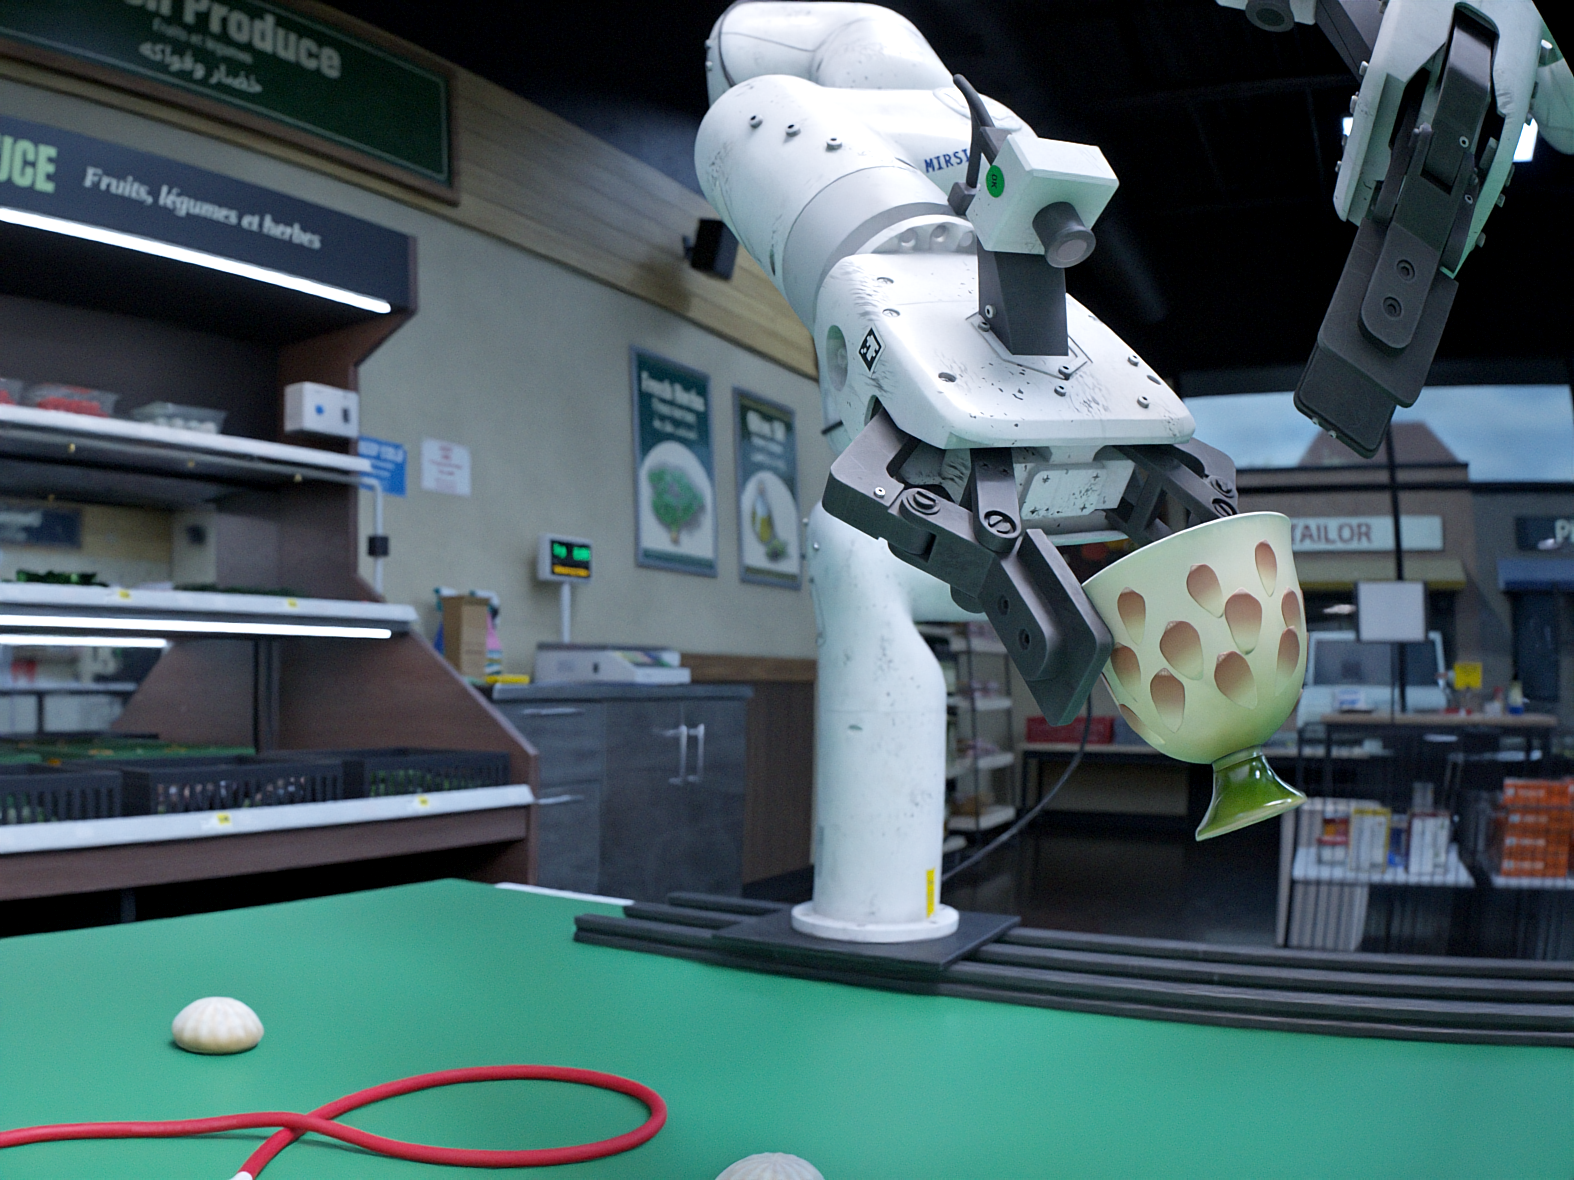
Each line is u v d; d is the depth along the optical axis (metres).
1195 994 0.575
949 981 0.706
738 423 4.735
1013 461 0.301
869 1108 0.519
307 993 0.781
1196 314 6.197
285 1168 0.481
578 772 2.981
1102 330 0.321
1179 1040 0.551
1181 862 5.219
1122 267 5.260
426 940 0.950
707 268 4.353
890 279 0.334
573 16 4.057
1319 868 2.370
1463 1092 0.373
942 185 0.412
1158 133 5.394
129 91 2.742
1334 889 3.098
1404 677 5.238
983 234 0.297
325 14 3.157
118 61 2.706
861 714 0.785
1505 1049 0.405
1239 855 5.267
